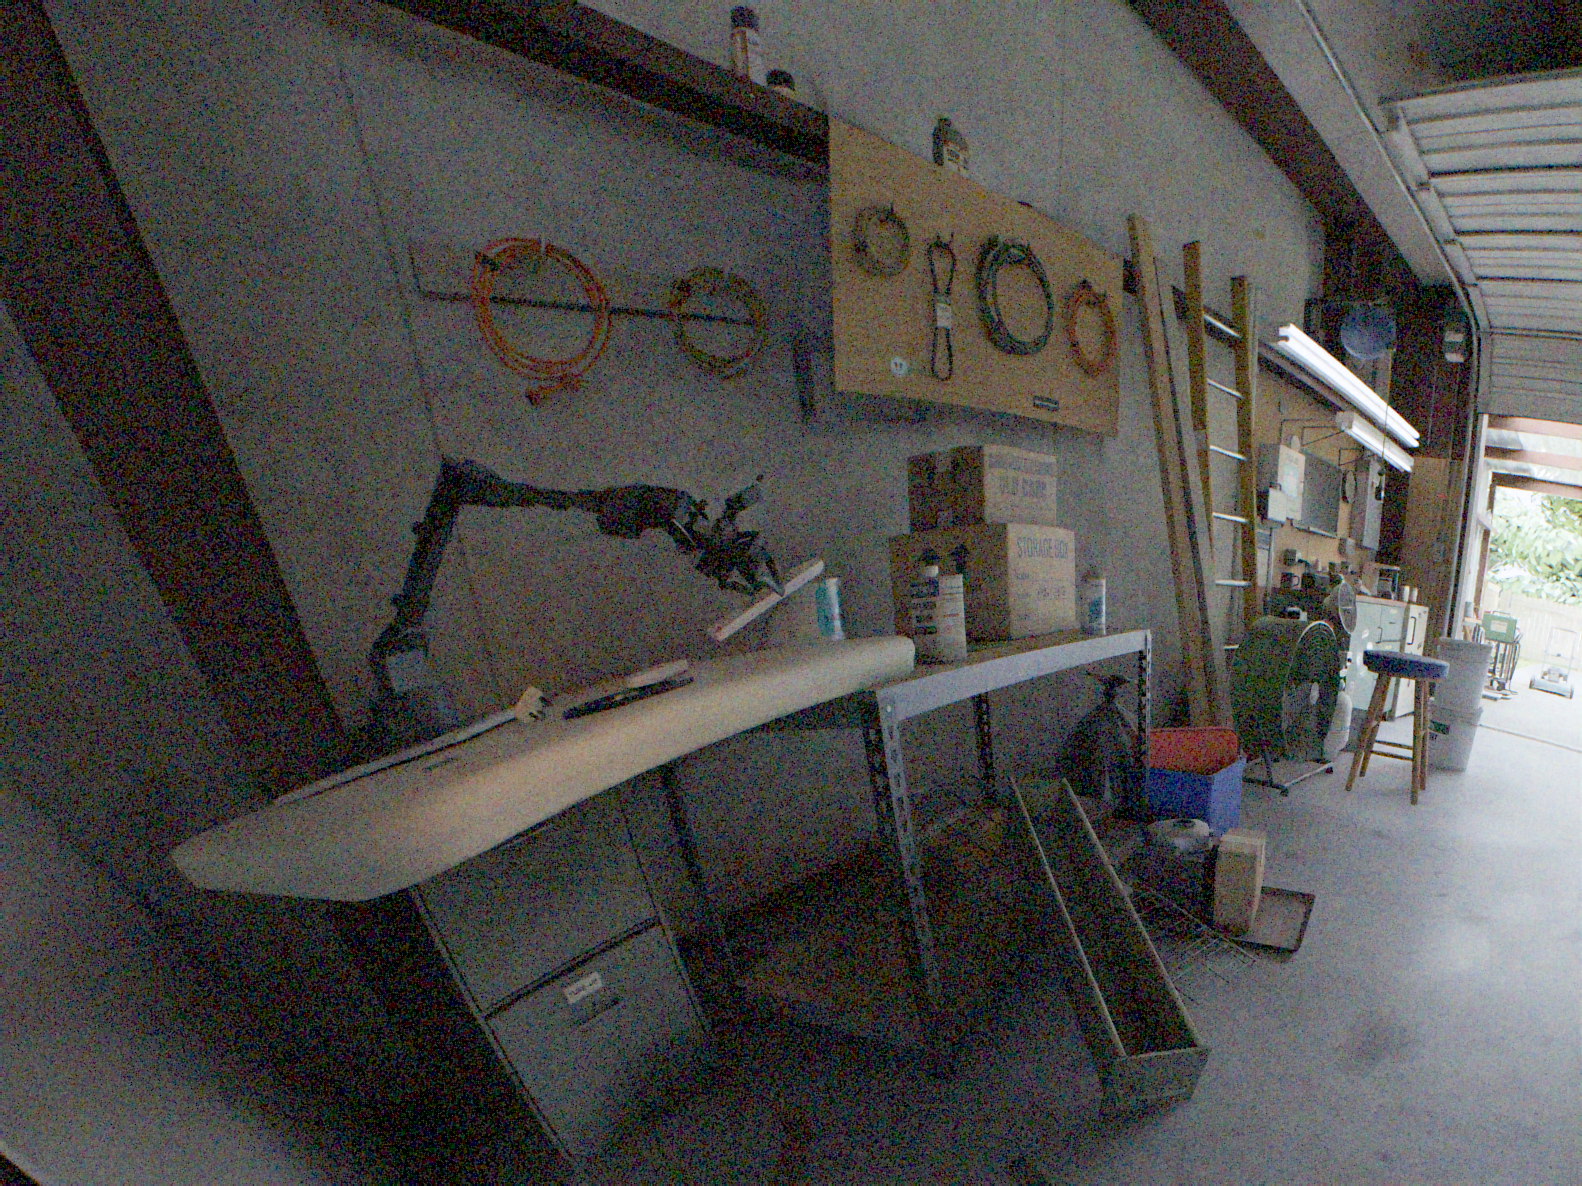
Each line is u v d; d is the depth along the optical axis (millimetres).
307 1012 751
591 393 779
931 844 1666
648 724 505
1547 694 8161
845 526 1488
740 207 756
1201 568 2228
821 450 1302
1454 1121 1253
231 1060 511
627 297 701
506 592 855
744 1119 1164
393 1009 794
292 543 478
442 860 335
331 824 277
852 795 1945
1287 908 1934
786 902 1863
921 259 1029
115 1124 273
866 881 2036
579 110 436
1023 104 1009
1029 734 2521
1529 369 3115
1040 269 1255
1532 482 6748
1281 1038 1443
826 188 856
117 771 370
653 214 644
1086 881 1615
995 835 1881
